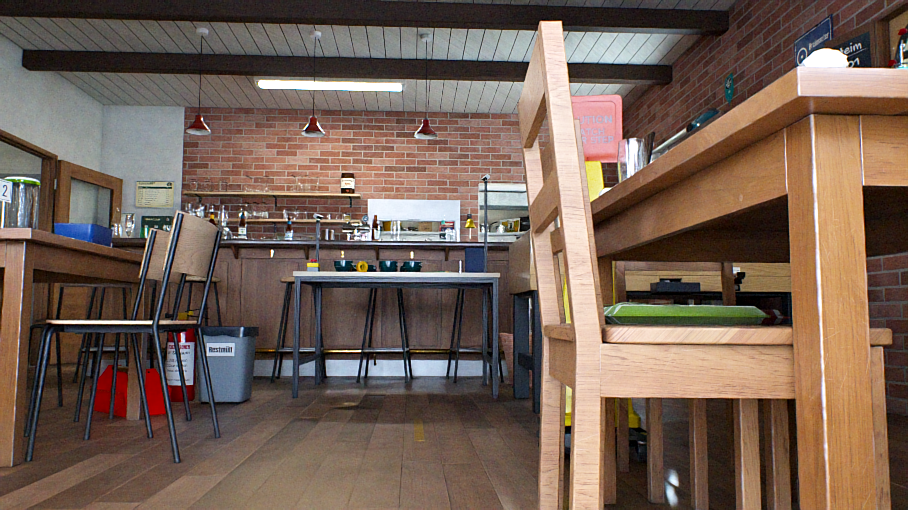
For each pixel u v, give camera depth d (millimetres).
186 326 2568
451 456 2358
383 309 5704
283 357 5615
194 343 3922
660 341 892
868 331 792
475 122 8084
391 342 5676
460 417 3295
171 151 7869
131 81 7084
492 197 11227
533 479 2032
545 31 939
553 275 1260
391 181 7972
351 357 5643
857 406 783
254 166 7904
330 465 2204
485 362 4919
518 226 12465
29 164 7773
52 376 5448
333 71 6373
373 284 4940
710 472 2131
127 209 7786
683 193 1193
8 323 2191
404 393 4342
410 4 5255
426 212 7884
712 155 1022
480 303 5742
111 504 1731
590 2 5266
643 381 895
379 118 8028
